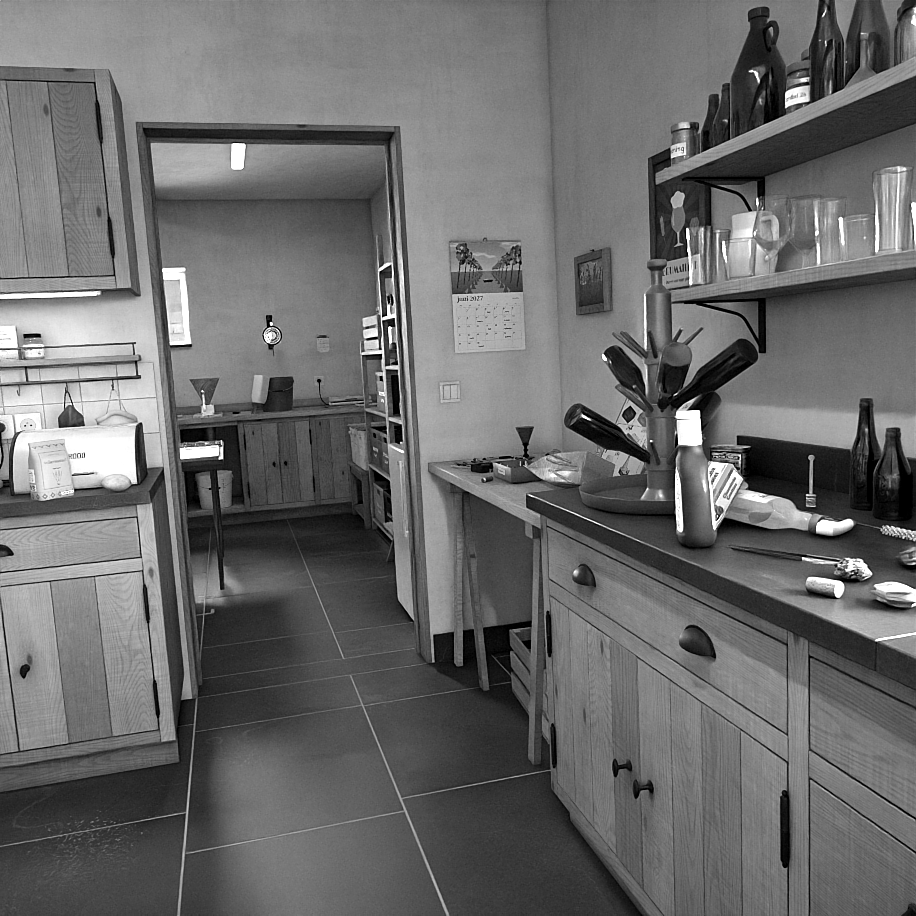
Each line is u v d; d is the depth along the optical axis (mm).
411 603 3945
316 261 7299
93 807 2491
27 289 2667
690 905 1565
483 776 2549
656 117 2597
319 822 2344
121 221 2717
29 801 2546
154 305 3076
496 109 3332
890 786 1041
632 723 1739
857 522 1568
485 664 3200
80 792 2584
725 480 1597
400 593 4202
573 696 2047
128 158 3004
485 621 3560
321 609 4351
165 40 2993
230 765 2706
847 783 1117
